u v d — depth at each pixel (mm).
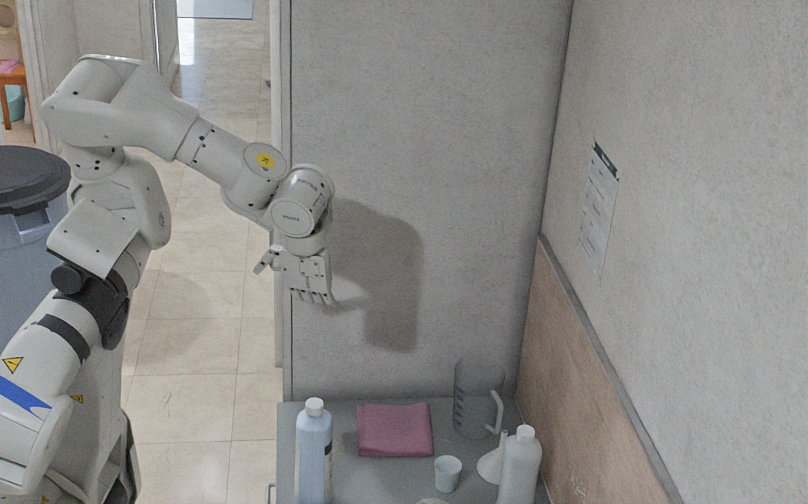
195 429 3296
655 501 1304
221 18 8154
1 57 5868
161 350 3708
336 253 1917
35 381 1229
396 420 2002
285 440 1938
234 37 7674
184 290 4120
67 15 5596
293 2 1656
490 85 1776
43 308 1316
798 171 959
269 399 3471
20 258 3405
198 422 3331
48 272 3525
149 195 1530
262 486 3063
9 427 1184
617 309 1492
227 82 6655
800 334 957
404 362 2074
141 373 3567
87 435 1456
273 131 3165
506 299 2022
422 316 2018
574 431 1676
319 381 2072
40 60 5064
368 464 1888
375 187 1854
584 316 1642
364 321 2008
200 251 4441
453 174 1859
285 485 1821
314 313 1983
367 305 1988
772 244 1012
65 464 1466
